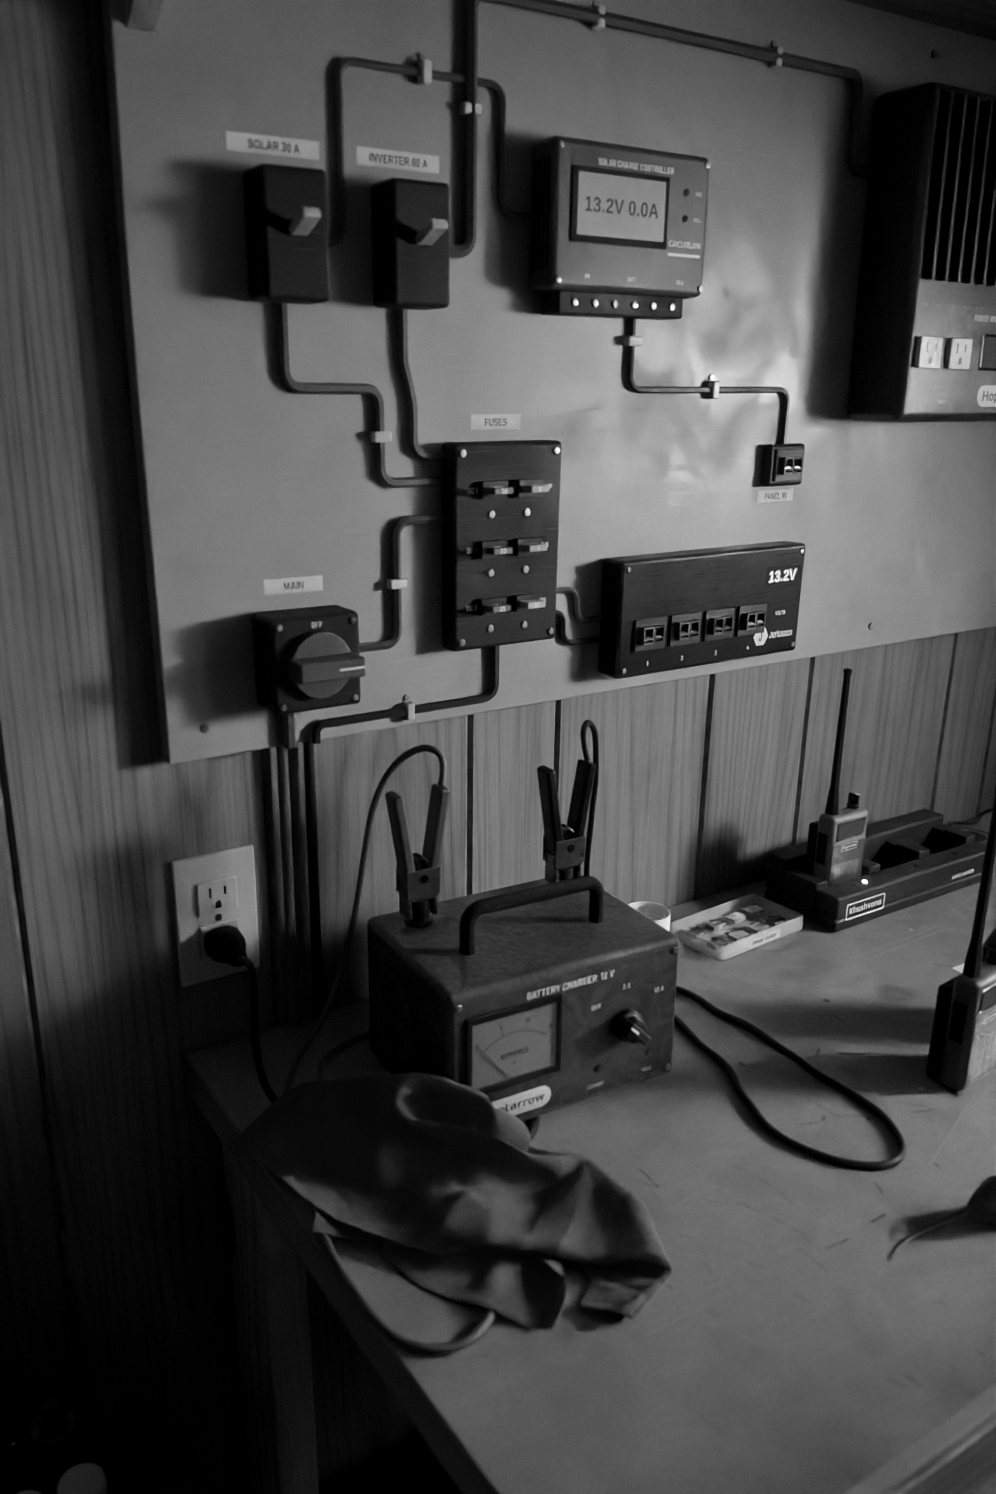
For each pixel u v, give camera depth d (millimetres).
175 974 948
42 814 853
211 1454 1108
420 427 911
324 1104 878
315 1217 768
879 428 1198
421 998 843
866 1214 784
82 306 775
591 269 917
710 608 1095
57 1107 923
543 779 934
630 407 1018
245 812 942
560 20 883
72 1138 937
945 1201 797
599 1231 746
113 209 769
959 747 1469
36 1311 962
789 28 1001
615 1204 758
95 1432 855
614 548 1051
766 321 1076
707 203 1004
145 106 743
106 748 865
